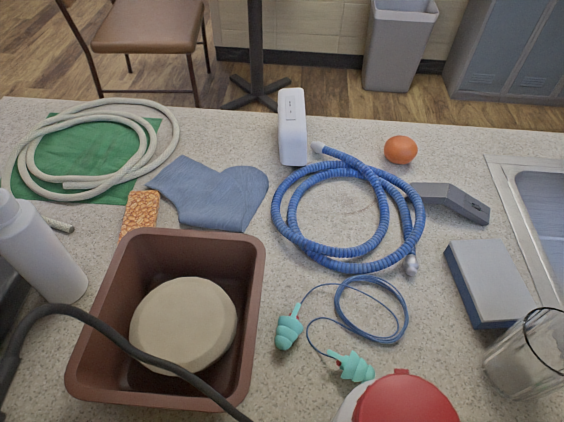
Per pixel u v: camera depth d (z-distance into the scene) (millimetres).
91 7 3061
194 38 1844
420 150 647
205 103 2254
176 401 318
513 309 431
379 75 2291
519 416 385
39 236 368
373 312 455
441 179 603
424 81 2477
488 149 654
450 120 2213
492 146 659
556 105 2330
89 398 318
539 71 2160
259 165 613
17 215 351
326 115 2210
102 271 480
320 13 2292
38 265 383
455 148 653
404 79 2300
